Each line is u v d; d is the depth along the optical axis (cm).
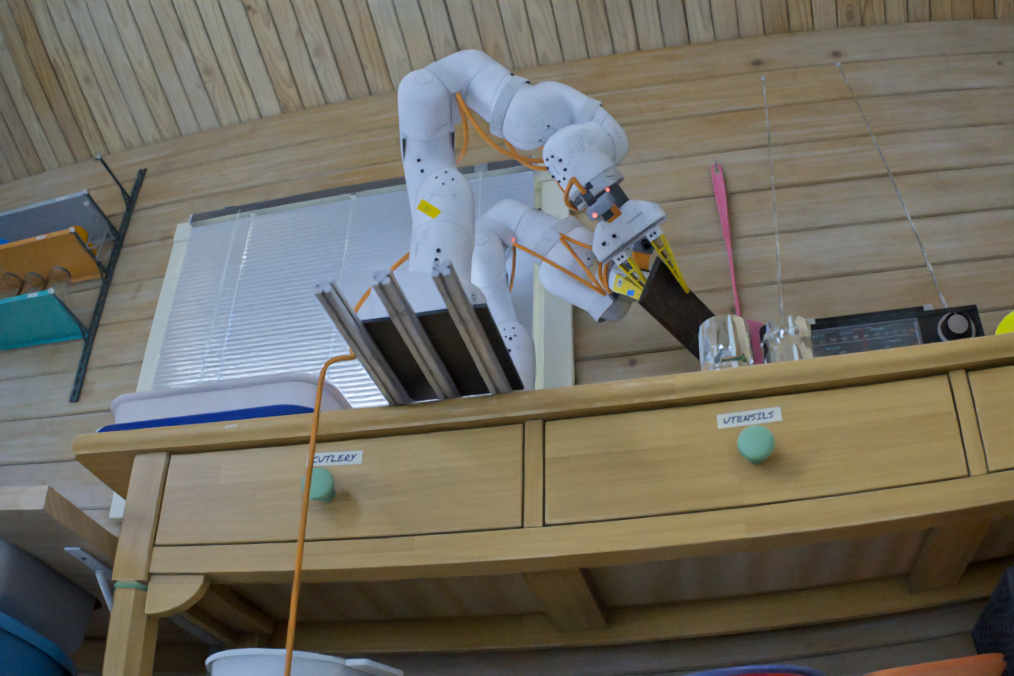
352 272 194.5
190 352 193.8
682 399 111.6
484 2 214.3
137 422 131.1
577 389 114.0
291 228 206.2
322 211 206.8
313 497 112.8
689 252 183.6
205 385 132.5
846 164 186.5
